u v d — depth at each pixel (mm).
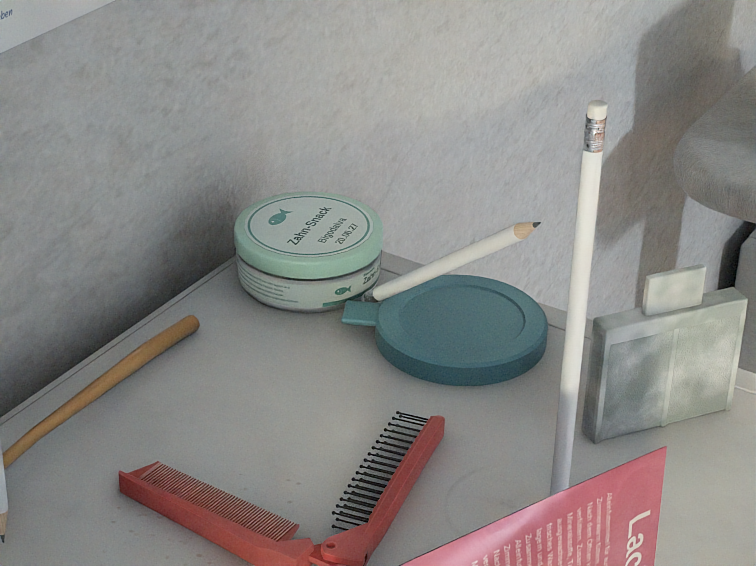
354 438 711
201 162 831
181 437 709
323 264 780
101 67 741
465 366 742
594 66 1242
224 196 858
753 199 1245
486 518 666
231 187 861
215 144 837
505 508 672
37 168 723
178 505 653
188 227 838
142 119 778
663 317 691
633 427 716
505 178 1161
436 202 1077
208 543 649
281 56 866
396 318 773
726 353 717
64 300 767
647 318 690
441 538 655
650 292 686
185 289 852
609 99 1288
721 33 1477
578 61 1213
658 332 693
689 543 655
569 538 541
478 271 1168
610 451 707
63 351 778
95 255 777
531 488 684
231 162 854
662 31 1346
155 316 792
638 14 1289
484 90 1090
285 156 898
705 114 1355
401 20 965
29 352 756
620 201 1378
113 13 737
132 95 766
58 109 724
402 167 1021
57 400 730
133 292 813
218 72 820
